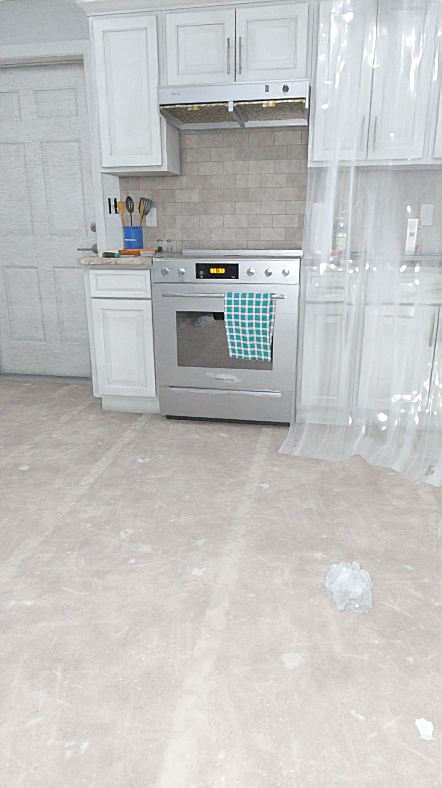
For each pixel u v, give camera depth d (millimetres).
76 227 3499
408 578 1639
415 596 1559
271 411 2795
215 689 1250
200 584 1616
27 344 3827
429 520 1959
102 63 2744
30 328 3786
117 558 1746
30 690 1250
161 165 2848
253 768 1068
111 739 1130
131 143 2838
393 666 1312
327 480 2272
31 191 3480
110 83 2771
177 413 2901
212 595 1568
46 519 1980
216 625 1449
